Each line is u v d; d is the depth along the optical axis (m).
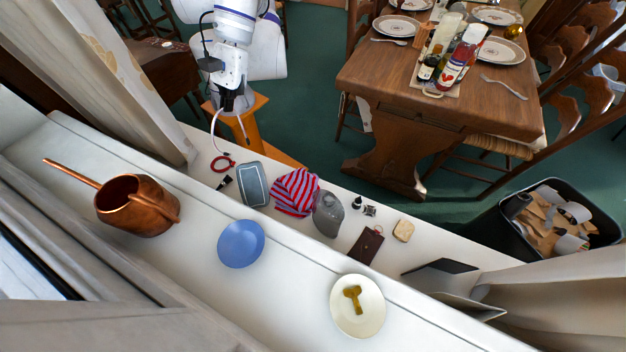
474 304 0.367
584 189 1.375
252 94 0.929
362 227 0.575
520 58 0.892
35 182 0.445
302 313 0.317
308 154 1.604
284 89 2.067
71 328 0.119
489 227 0.865
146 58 0.909
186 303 0.277
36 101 0.642
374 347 0.292
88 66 0.400
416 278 0.502
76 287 0.229
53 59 0.440
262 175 0.562
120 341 0.133
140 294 0.276
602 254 0.272
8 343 0.089
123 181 0.370
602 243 0.752
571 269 0.283
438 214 1.310
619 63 0.805
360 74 0.886
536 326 0.354
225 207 0.419
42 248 0.257
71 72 0.460
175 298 0.274
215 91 0.831
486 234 0.891
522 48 0.977
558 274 0.295
